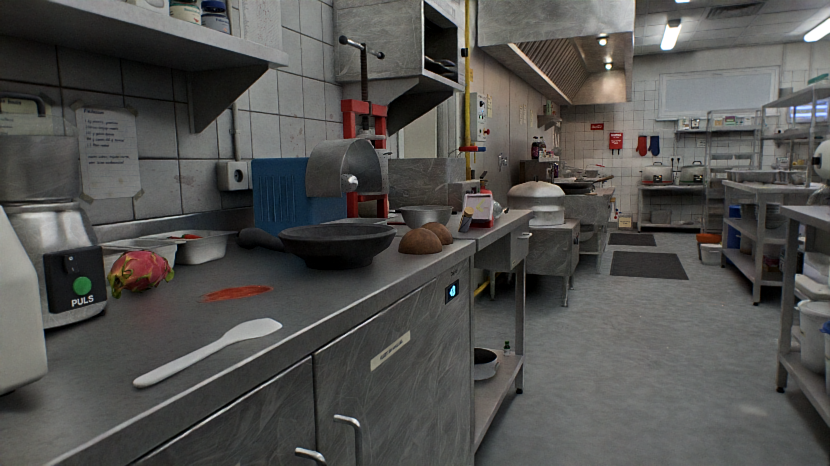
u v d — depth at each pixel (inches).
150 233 51.33
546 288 183.71
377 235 43.98
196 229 56.79
